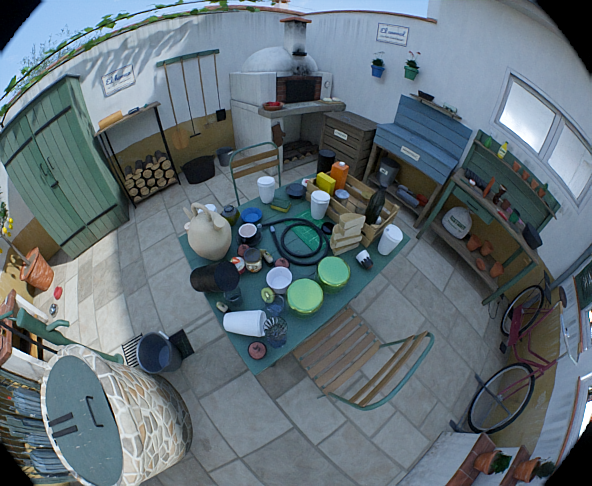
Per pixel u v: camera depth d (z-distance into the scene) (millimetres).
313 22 1666
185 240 905
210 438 856
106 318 1268
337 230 815
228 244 781
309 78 1950
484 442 370
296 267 836
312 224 947
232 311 709
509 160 973
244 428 934
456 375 1063
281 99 1990
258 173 2571
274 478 701
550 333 556
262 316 670
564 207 522
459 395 947
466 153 1391
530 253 818
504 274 1442
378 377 552
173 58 1396
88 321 1205
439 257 1816
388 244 810
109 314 1297
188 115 2122
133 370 814
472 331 1282
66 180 1094
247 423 958
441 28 706
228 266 675
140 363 918
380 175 2212
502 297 1450
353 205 1082
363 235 889
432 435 787
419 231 1895
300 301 667
